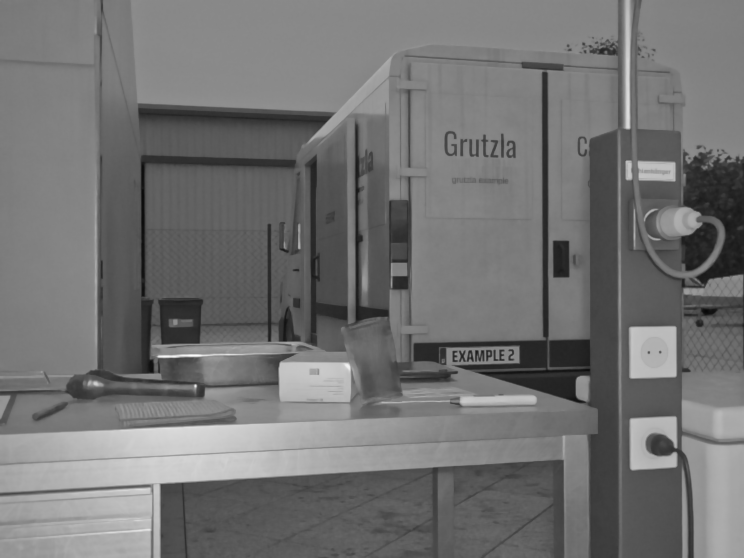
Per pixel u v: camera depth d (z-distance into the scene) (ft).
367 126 18.186
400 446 4.050
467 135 16.619
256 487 14.245
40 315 10.072
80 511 3.743
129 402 4.516
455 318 16.562
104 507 3.768
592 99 17.286
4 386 5.152
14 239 9.995
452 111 16.545
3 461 3.576
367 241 18.277
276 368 5.224
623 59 4.723
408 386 5.162
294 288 29.151
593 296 4.756
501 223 16.801
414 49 16.563
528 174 16.929
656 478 4.543
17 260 10.004
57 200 10.125
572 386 17.003
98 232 10.279
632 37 4.516
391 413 4.108
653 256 4.062
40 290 10.072
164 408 4.042
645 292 4.529
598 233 4.698
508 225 16.837
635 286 4.515
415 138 16.376
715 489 4.716
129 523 3.724
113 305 11.915
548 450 4.235
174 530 11.775
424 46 16.613
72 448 3.643
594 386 4.748
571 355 17.121
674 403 4.570
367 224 18.215
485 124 16.710
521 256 16.903
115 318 12.298
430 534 11.553
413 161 16.368
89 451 3.659
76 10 10.169
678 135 4.579
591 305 4.779
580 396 6.225
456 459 4.118
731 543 4.698
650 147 4.538
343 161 19.456
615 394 4.524
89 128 10.223
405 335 16.506
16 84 10.014
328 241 21.417
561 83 17.121
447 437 4.052
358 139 19.064
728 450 4.698
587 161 17.242
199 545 11.105
